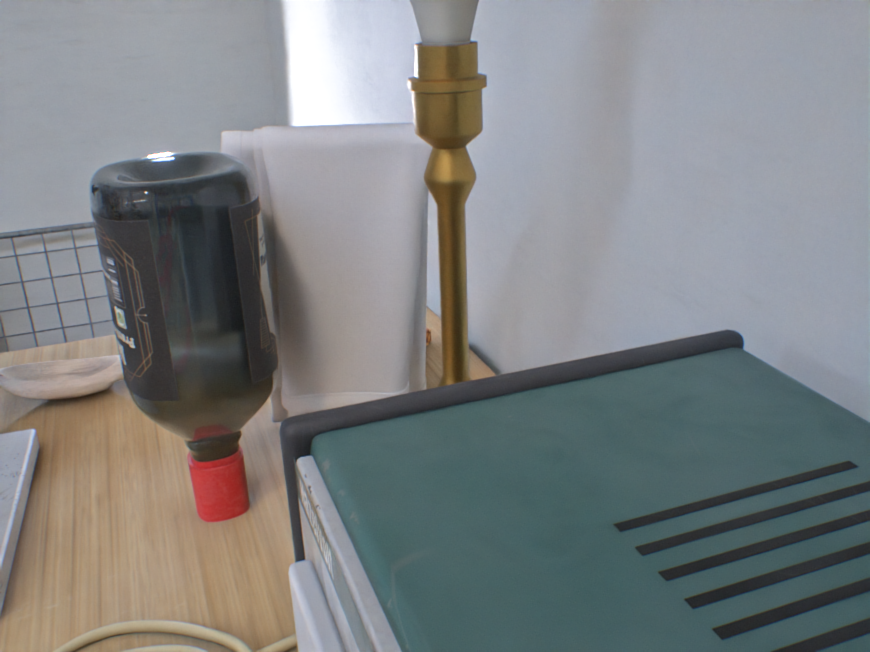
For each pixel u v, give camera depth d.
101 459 0.628
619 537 0.256
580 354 0.626
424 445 0.309
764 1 0.395
